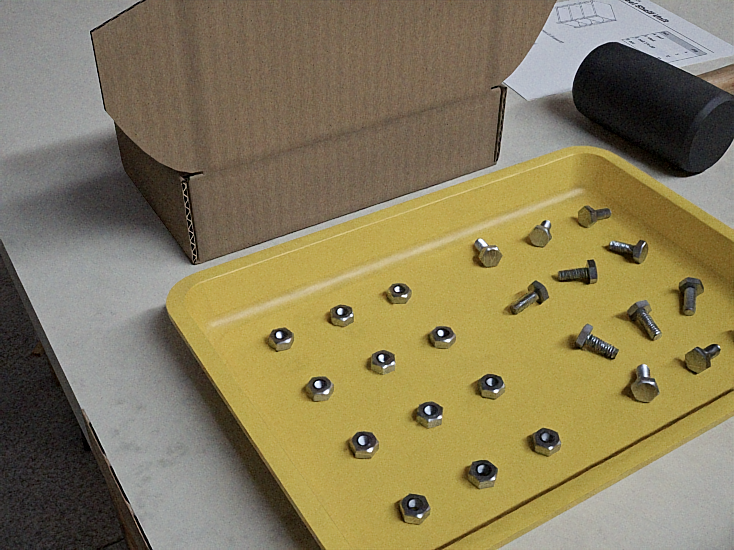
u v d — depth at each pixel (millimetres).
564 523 360
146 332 449
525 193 522
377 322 450
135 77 412
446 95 520
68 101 643
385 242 482
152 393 416
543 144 598
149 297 470
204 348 396
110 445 391
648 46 723
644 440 355
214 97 440
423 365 426
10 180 560
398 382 417
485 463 372
